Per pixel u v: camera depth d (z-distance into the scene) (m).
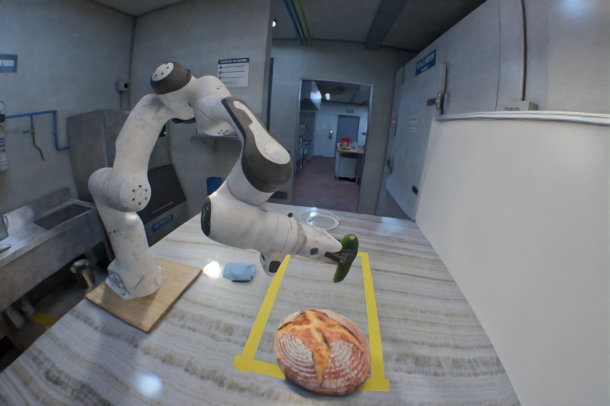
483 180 0.649
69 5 0.711
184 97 0.496
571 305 0.233
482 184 0.654
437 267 0.842
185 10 1.433
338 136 10.152
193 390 0.340
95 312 0.445
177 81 0.452
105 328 0.412
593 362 0.132
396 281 0.756
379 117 2.841
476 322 0.540
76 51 0.996
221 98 0.450
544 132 0.358
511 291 0.438
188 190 2.097
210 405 0.318
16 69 0.546
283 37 2.549
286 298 0.653
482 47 0.805
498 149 0.564
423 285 0.732
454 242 0.809
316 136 10.178
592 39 0.185
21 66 0.576
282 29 2.279
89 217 1.148
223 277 0.713
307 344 0.399
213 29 1.502
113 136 1.222
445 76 1.250
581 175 0.250
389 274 0.796
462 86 1.071
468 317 0.565
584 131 0.230
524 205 0.440
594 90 0.235
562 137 0.299
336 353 0.383
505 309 0.442
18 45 0.484
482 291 0.568
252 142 0.365
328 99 9.033
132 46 1.583
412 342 0.500
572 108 0.329
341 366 0.370
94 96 1.358
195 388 0.345
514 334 0.377
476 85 0.926
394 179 2.288
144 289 0.546
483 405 0.289
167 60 1.632
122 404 0.254
